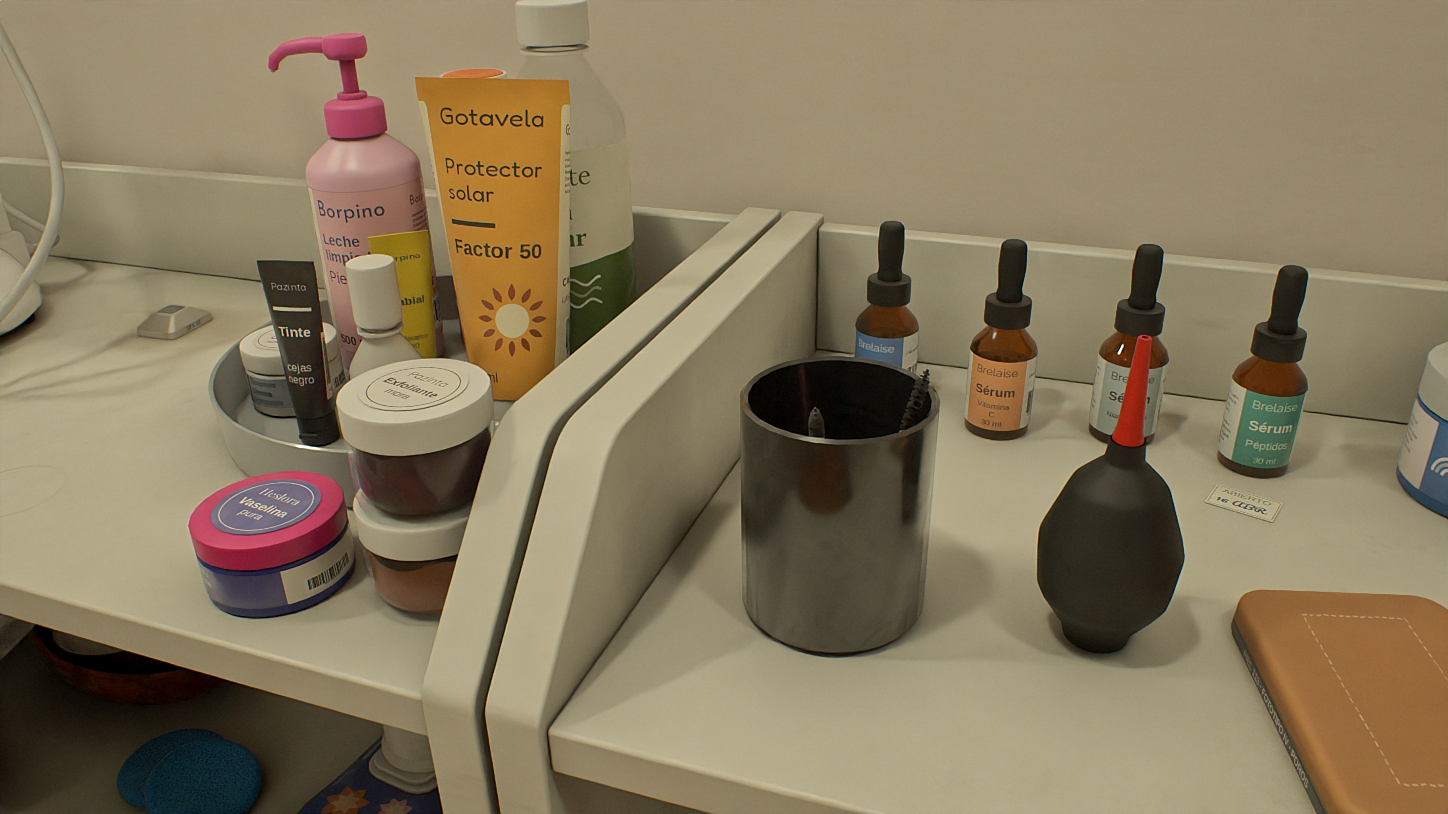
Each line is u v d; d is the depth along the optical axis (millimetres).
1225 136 553
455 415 390
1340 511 484
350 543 451
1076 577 376
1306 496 497
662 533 453
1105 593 373
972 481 515
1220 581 439
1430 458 478
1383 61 514
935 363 634
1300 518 480
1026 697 381
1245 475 515
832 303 639
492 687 374
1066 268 584
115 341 690
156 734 849
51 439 569
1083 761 352
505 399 536
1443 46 503
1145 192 579
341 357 600
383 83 710
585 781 411
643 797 476
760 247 580
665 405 436
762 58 618
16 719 865
